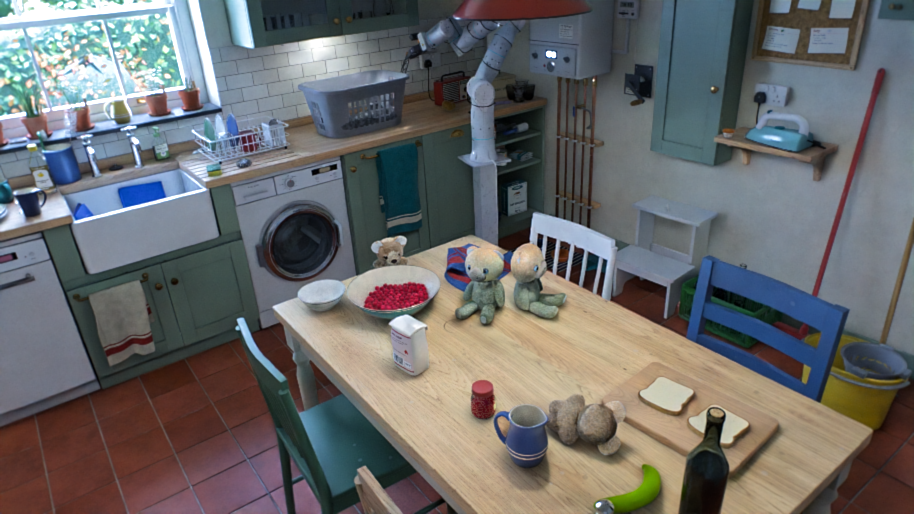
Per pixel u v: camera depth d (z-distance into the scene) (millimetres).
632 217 3772
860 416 2440
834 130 2695
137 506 2341
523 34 4039
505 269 2224
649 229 3532
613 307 1961
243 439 2640
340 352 1826
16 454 2632
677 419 1460
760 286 1731
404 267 2115
